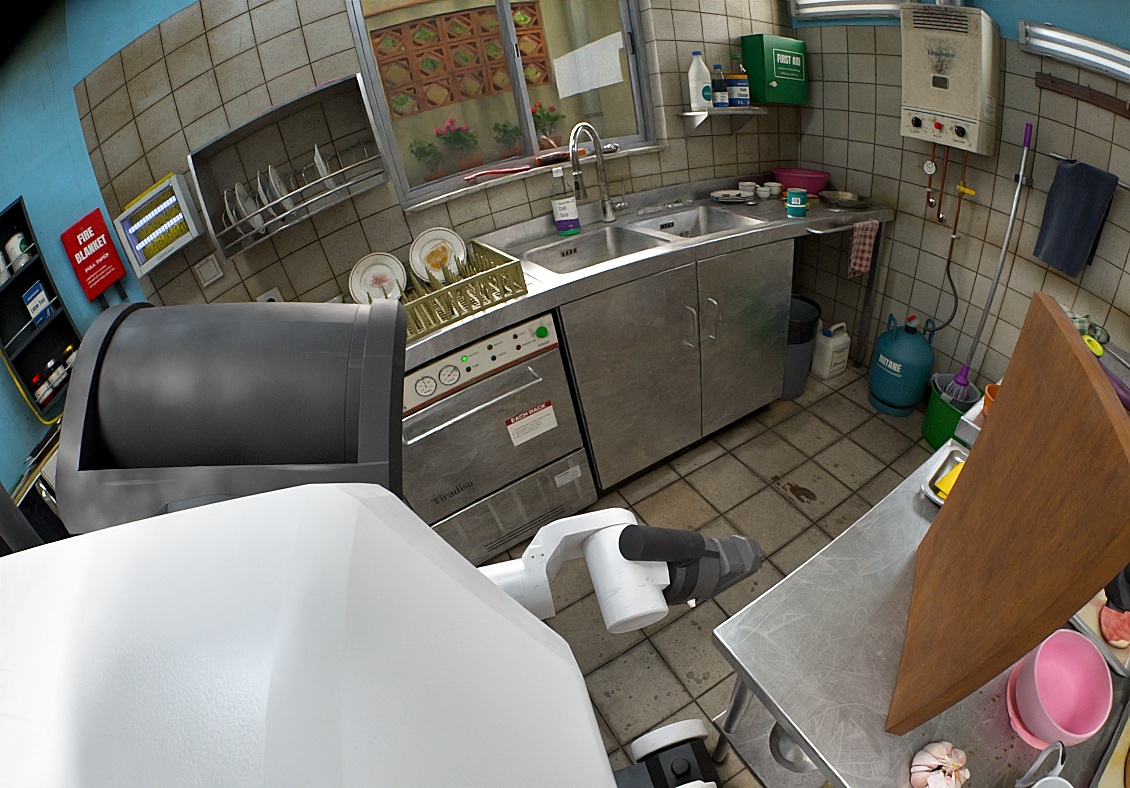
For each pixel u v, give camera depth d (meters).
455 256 1.225
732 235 1.237
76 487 0.072
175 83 0.436
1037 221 1.000
